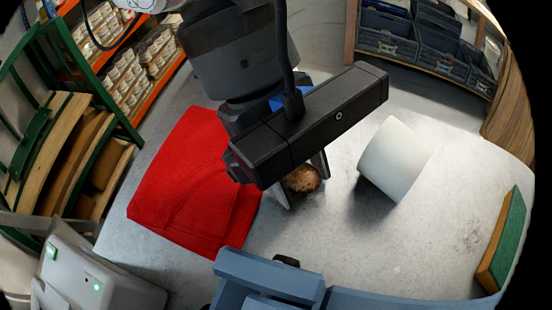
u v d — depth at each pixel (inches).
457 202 10.60
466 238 9.53
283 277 6.47
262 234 11.82
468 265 8.78
